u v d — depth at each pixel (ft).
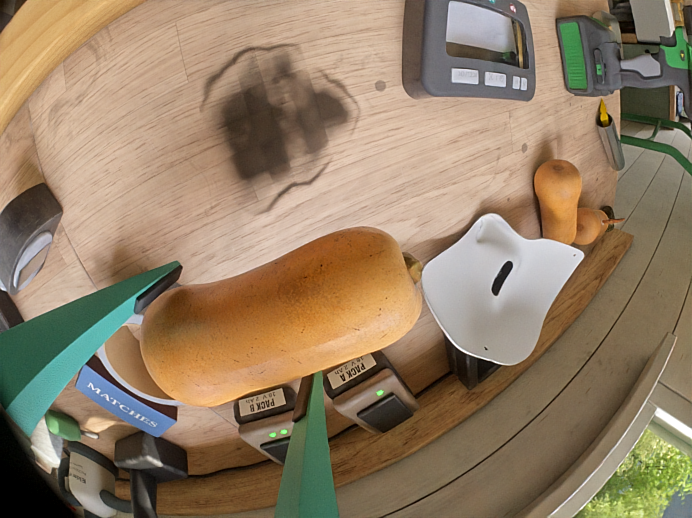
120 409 0.376
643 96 3.673
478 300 0.817
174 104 0.400
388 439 0.903
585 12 0.908
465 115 0.738
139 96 0.352
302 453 0.195
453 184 0.790
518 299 0.859
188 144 0.440
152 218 0.435
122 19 0.263
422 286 0.671
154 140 0.398
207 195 0.489
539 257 0.871
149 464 0.368
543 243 0.852
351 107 0.585
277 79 0.489
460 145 0.760
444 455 0.828
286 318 0.249
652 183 2.120
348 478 0.743
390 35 0.568
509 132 0.843
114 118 0.333
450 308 0.745
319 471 0.181
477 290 0.830
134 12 0.274
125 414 0.386
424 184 0.741
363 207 0.675
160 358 0.216
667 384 0.643
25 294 0.200
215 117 0.453
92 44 0.239
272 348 0.246
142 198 0.413
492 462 0.740
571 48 0.819
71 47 0.191
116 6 0.217
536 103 0.874
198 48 0.388
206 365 0.234
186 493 0.523
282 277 0.269
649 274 1.258
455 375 1.137
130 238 0.413
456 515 0.556
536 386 0.999
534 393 0.971
